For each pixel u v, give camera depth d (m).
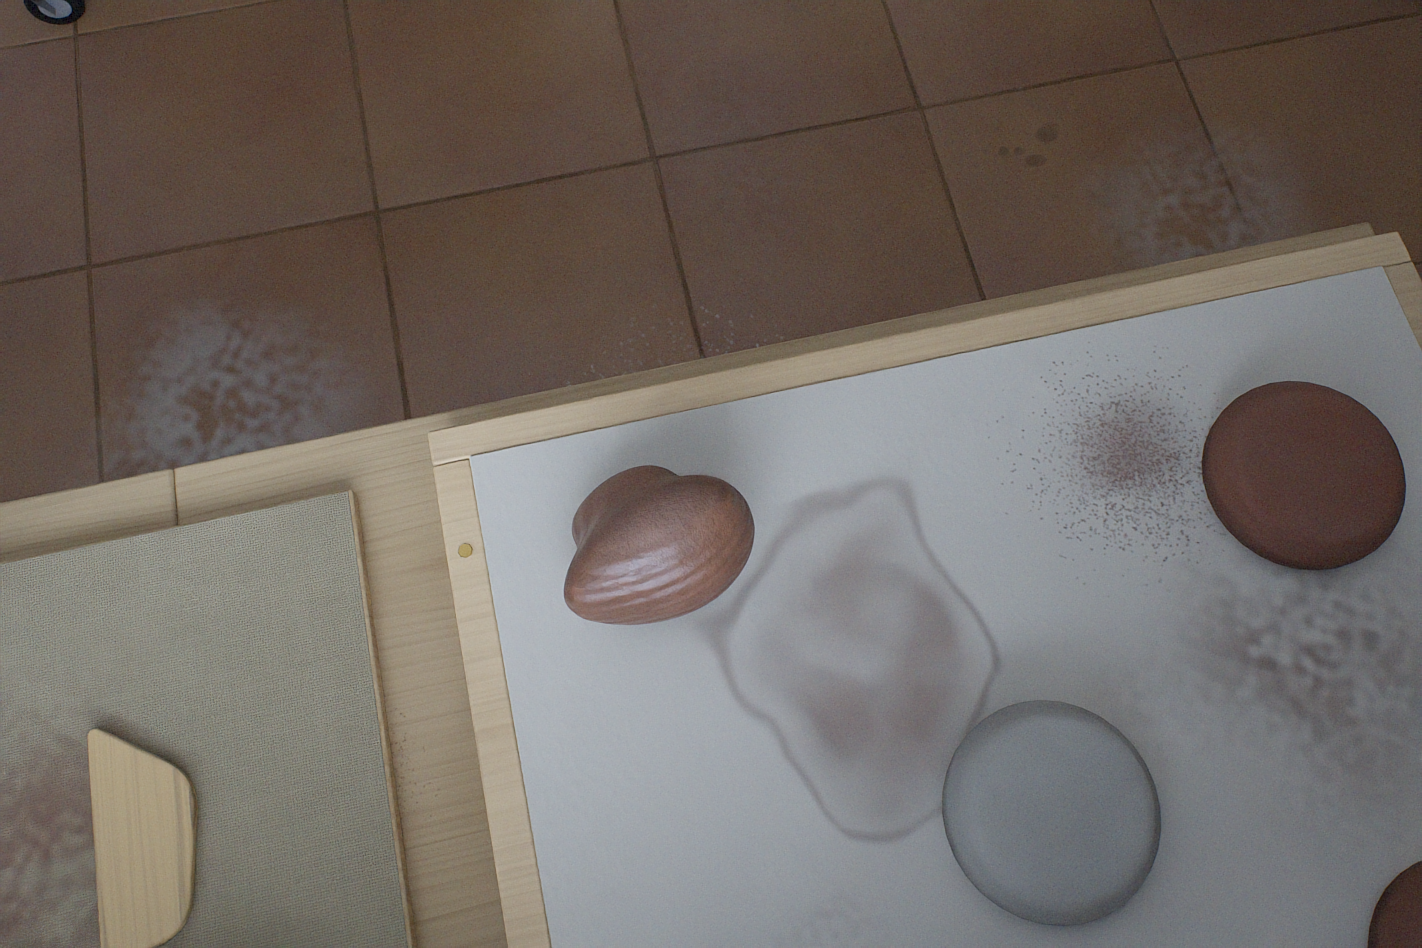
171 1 1.863
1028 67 1.836
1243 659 0.616
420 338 1.672
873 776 0.594
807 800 0.590
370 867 0.610
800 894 0.575
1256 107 1.815
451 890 0.619
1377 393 0.667
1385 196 1.765
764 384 0.667
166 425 1.625
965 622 0.621
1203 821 0.588
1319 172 1.777
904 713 0.605
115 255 1.712
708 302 1.695
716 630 0.618
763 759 0.596
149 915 0.594
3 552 0.677
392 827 0.617
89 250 1.717
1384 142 1.796
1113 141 1.793
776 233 1.734
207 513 0.686
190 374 1.651
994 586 0.627
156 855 0.603
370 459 0.698
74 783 0.622
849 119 1.802
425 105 1.803
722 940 0.568
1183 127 1.802
